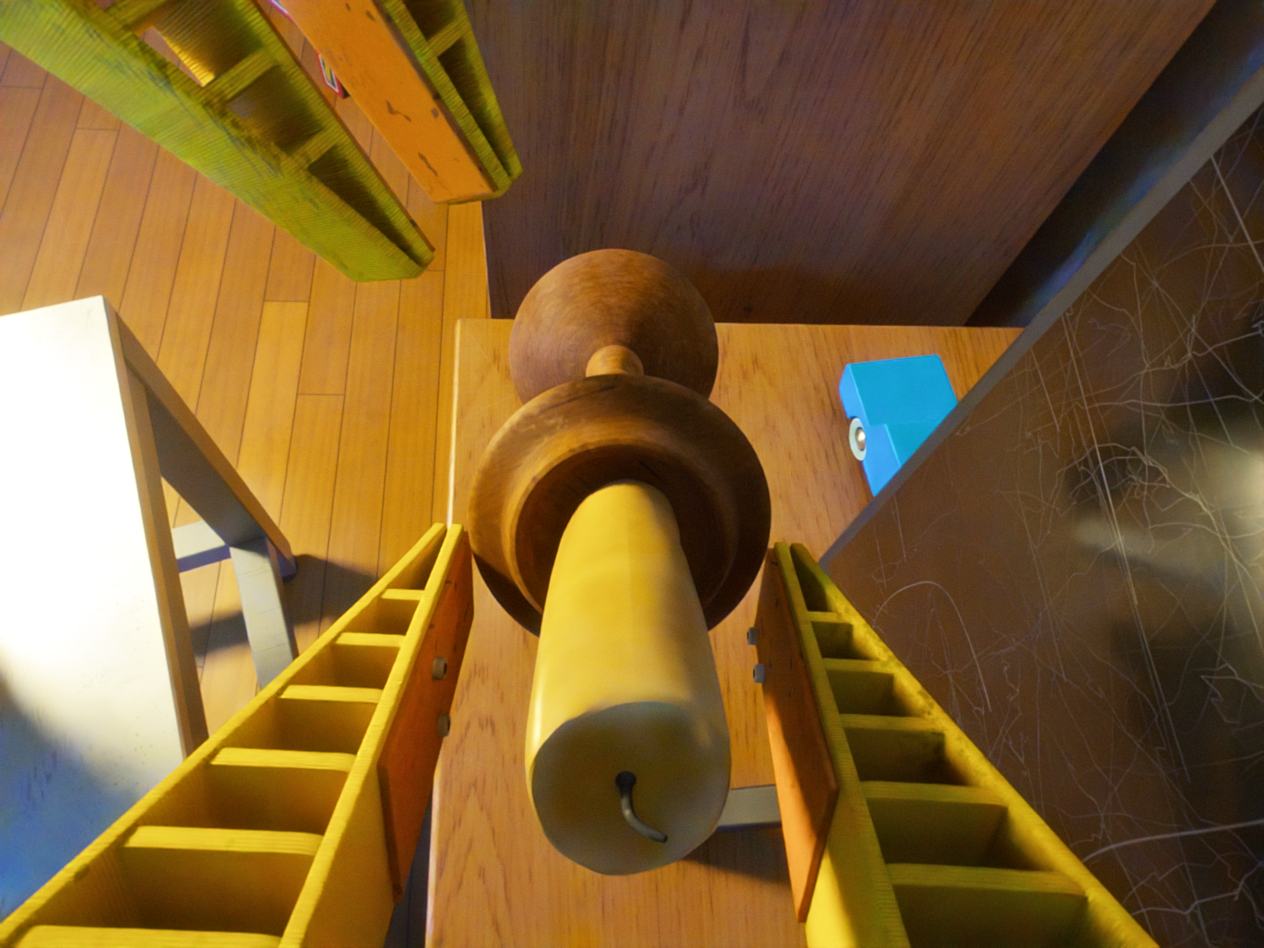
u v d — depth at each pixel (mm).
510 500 108
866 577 336
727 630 441
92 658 452
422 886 839
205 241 1138
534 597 109
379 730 82
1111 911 69
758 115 471
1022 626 228
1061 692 212
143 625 461
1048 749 217
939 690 275
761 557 116
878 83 455
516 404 486
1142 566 184
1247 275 157
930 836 81
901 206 542
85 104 1217
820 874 85
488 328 506
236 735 81
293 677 88
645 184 514
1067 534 209
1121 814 191
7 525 478
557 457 104
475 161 105
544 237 552
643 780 63
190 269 1117
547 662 70
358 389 1066
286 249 1145
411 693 89
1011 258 594
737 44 430
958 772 85
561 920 378
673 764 63
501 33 418
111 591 468
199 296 1101
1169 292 176
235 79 84
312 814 81
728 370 509
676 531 105
